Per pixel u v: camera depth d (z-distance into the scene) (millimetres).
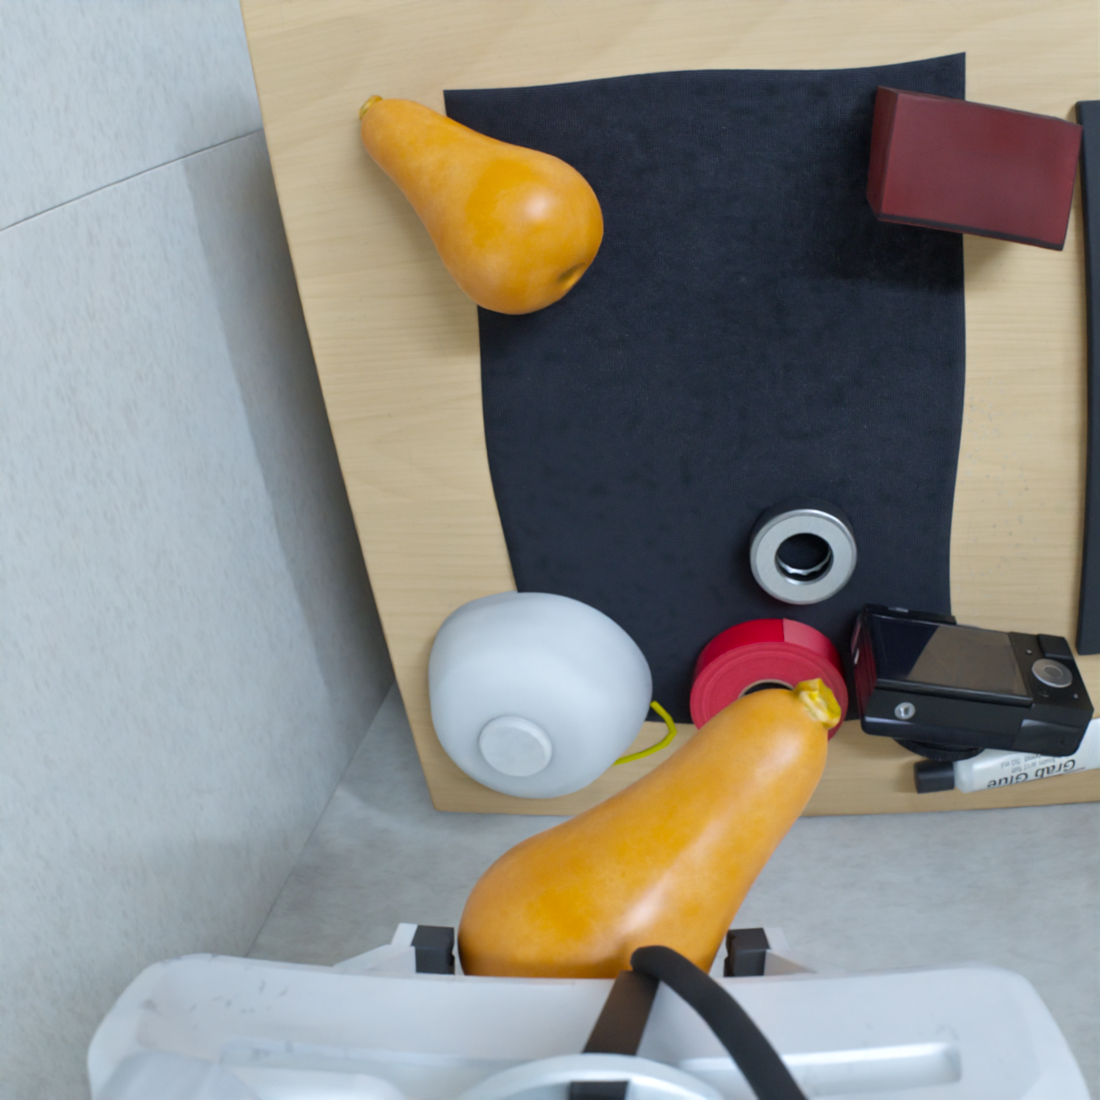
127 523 479
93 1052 167
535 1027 199
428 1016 203
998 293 425
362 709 728
